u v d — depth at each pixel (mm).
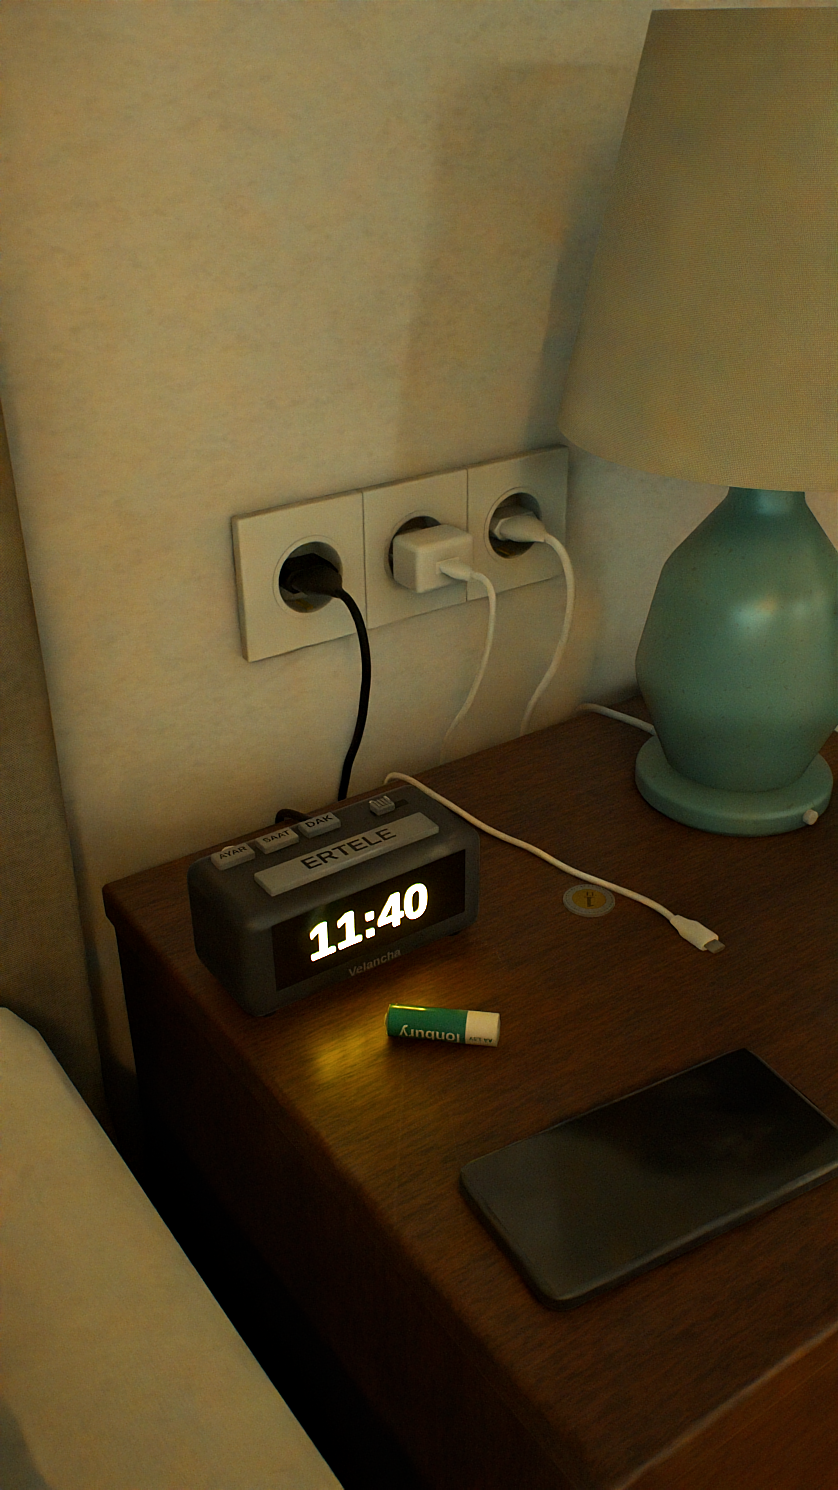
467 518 766
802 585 664
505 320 736
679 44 553
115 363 617
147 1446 375
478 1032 570
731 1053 560
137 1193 482
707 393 572
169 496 660
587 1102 547
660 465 592
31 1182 461
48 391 604
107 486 639
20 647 550
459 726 840
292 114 619
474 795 765
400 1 628
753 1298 462
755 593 663
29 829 589
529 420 775
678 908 666
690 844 718
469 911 638
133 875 697
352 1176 514
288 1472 377
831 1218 493
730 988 611
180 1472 369
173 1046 674
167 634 690
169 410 642
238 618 712
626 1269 463
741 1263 475
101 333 608
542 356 761
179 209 606
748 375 562
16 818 585
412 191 671
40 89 552
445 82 658
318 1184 553
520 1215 483
